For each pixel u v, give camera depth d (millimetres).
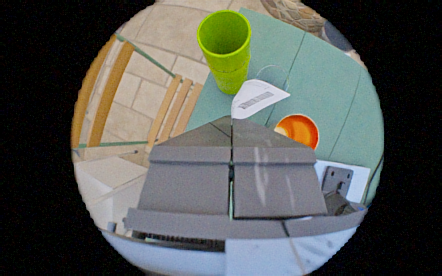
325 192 308
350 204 222
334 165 311
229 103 339
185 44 1069
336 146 323
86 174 596
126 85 1145
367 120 309
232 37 209
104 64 1143
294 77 320
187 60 1078
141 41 1099
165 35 1077
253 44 322
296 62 316
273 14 958
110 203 593
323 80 314
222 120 94
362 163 319
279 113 330
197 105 347
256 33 319
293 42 313
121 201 659
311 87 318
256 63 325
